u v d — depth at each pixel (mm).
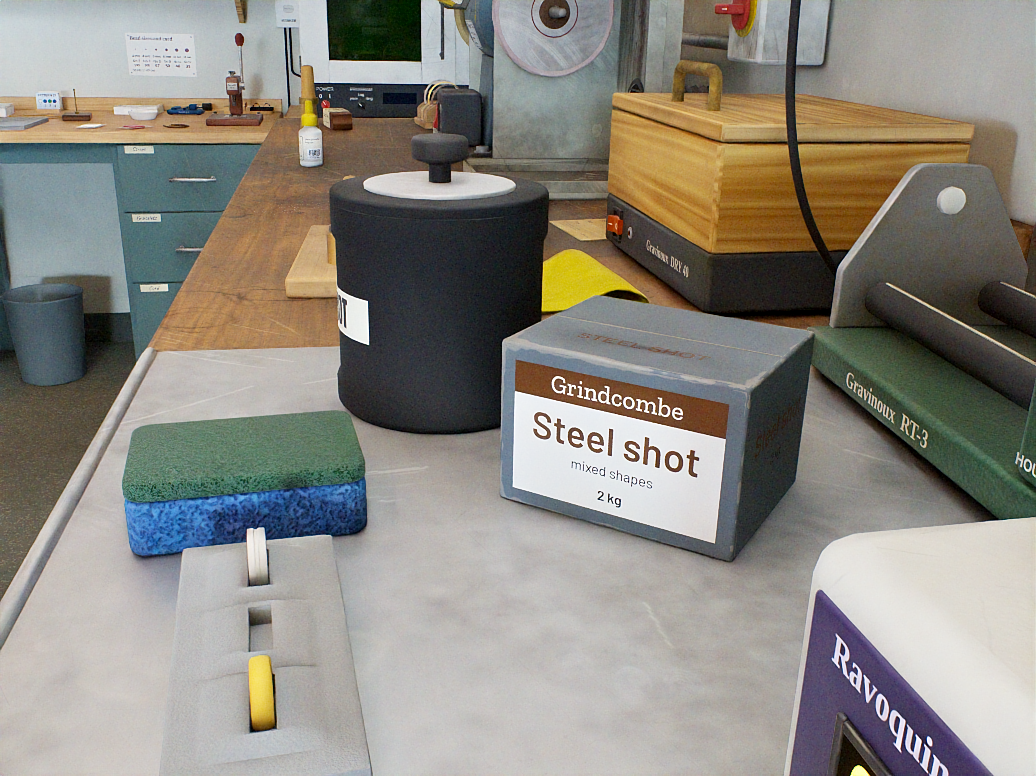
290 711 275
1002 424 473
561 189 1176
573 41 1224
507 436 444
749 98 878
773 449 427
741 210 697
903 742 182
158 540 399
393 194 500
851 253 600
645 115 824
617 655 347
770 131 681
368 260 500
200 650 307
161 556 403
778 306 729
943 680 174
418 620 364
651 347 423
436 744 303
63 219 3363
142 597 375
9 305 3003
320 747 268
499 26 1204
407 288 496
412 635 355
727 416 387
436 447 508
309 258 814
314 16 2735
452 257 489
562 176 1326
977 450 445
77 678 329
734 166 685
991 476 431
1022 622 182
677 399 395
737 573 400
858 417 558
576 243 963
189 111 3154
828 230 715
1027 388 451
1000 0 760
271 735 267
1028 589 193
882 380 528
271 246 924
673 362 406
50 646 345
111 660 338
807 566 406
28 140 2677
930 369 545
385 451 502
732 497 396
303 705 279
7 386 3089
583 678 335
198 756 263
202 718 276
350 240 502
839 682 203
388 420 523
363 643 350
